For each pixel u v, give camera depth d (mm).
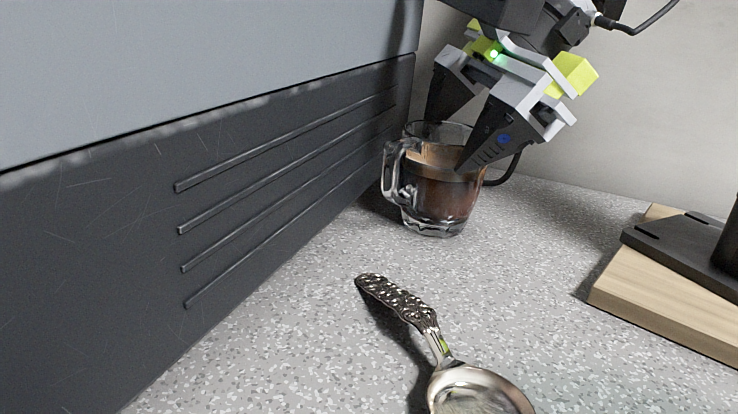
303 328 293
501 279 368
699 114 509
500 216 475
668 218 442
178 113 189
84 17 141
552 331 314
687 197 543
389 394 252
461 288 351
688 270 360
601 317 334
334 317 306
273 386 249
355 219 437
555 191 556
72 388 169
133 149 172
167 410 227
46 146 139
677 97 512
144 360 203
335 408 240
